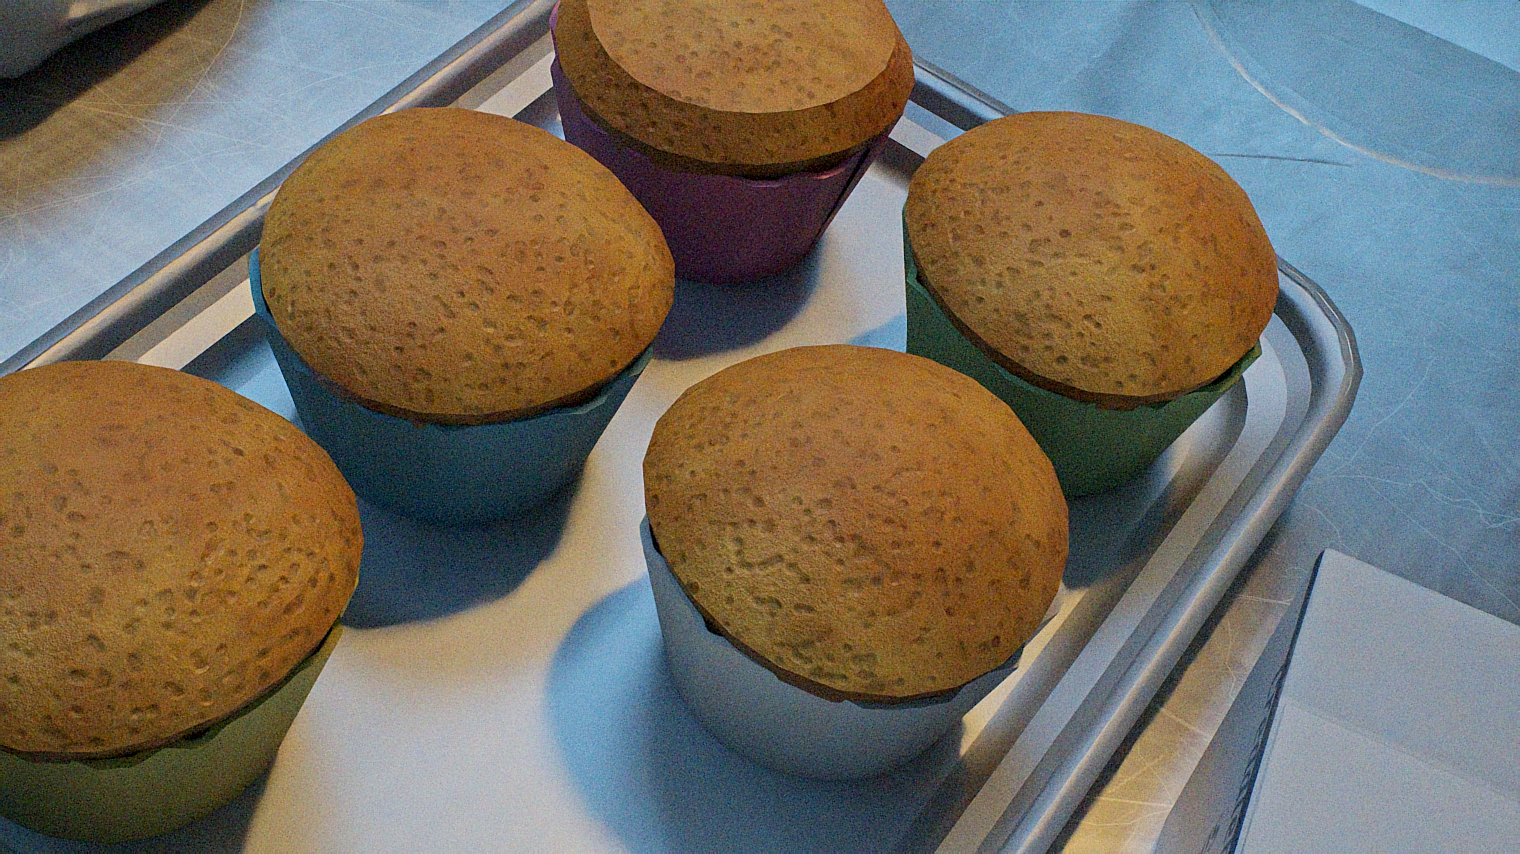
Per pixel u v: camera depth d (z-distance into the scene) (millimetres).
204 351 361
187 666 279
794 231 390
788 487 305
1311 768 267
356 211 330
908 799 334
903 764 338
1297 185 452
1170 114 460
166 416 296
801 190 378
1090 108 457
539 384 325
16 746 275
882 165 427
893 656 300
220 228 366
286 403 364
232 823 313
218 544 285
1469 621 288
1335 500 395
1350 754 270
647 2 376
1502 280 443
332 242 327
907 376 321
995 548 309
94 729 275
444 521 353
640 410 376
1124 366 346
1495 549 394
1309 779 266
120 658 276
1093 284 347
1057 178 357
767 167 370
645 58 369
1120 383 347
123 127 406
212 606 282
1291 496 368
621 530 359
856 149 379
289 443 303
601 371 331
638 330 335
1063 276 348
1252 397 394
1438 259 444
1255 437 387
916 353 375
